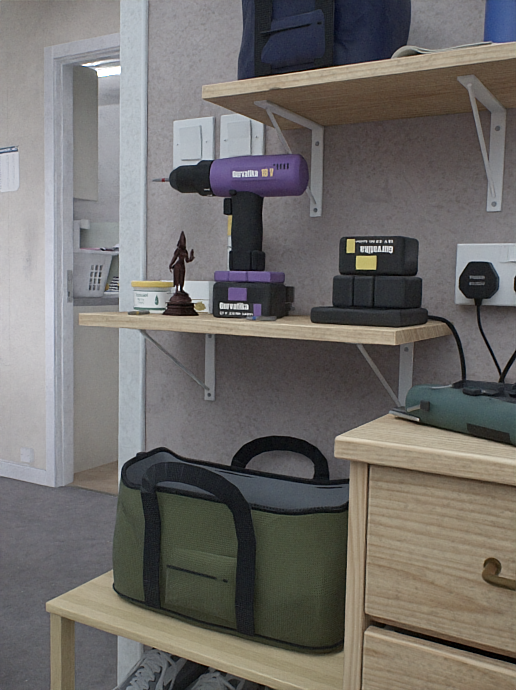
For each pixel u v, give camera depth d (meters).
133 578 1.059
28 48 3.376
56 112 3.317
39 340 3.465
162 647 0.970
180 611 1.016
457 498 0.641
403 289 0.921
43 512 3.091
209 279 1.281
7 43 3.443
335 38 0.945
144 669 1.166
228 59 1.232
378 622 0.739
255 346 1.242
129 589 1.065
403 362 1.107
